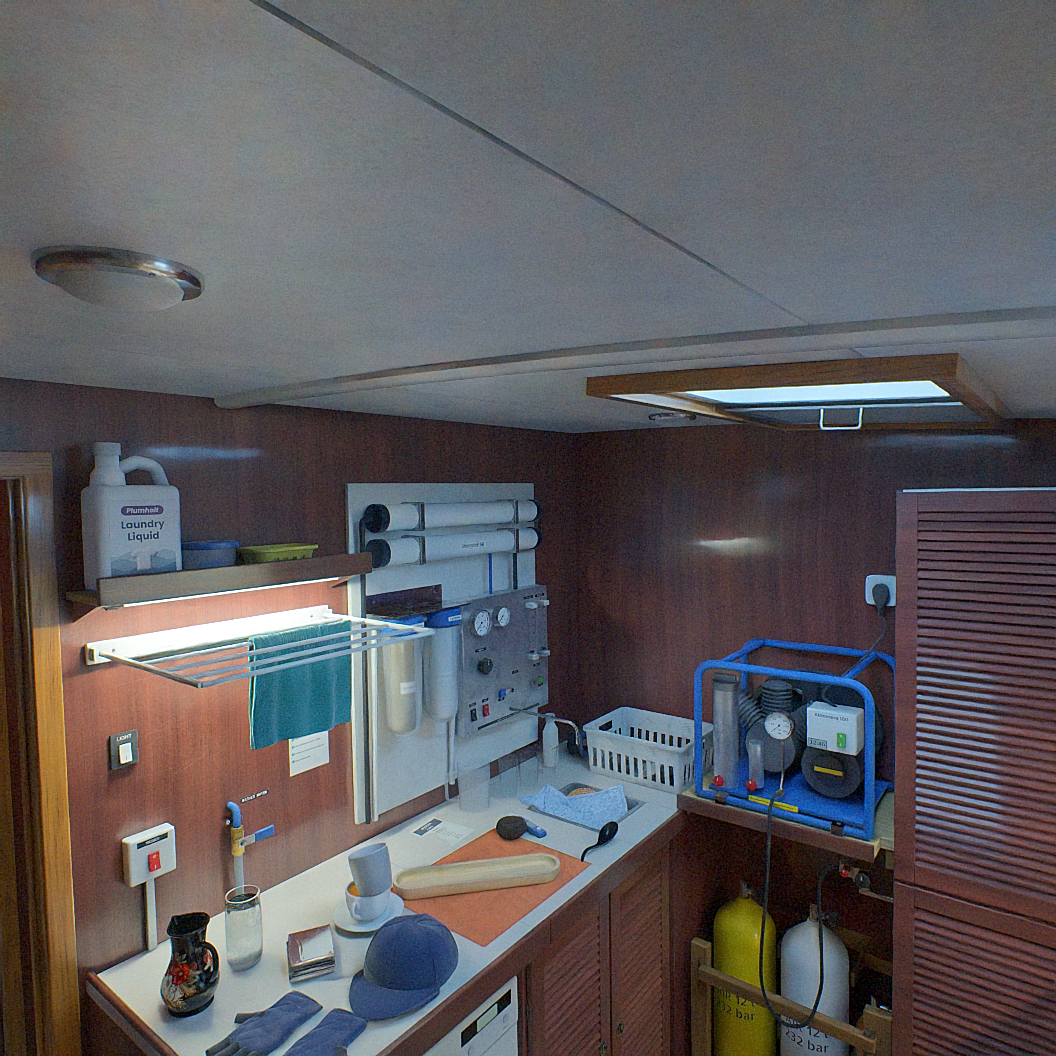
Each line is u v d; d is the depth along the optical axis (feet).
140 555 4.204
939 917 5.342
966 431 6.071
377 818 6.044
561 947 5.165
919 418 5.652
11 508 4.109
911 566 5.334
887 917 6.627
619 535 8.235
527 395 4.970
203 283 2.030
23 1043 6.649
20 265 1.955
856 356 3.107
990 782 5.101
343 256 1.823
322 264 1.902
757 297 2.121
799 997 6.222
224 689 5.074
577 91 0.986
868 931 6.736
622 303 2.254
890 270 1.786
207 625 4.929
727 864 7.591
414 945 4.249
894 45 0.847
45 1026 4.236
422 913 5.010
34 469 4.098
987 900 5.120
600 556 8.408
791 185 1.281
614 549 8.285
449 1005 4.056
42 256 1.792
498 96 1.008
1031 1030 4.986
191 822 4.891
